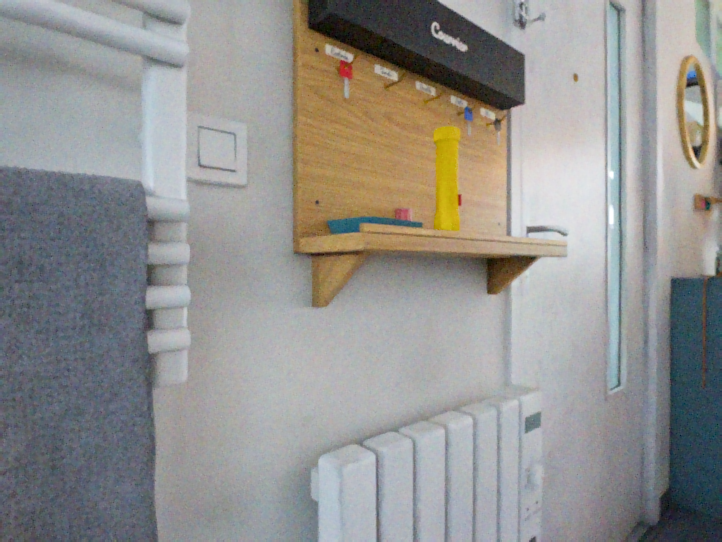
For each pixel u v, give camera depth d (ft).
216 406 1.789
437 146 2.215
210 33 1.764
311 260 2.090
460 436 2.322
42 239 1.142
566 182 4.066
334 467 1.820
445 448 2.287
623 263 5.088
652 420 5.445
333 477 1.818
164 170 1.450
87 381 1.208
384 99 2.325
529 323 3.630
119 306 1.254
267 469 1.941
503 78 2.763
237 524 1.849
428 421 2.381
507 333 3.210
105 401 1.235
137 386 1.283
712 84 7.582
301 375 2.056
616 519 4.954
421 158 2.518
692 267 6.682
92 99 1.495
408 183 2.448
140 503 1.291
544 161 3.788
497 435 2.600
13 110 1.355
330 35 2.069
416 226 2.002
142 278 1.285
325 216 2.077
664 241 5.732
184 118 1.495
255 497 1.903
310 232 2.022
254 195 1.896
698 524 5.458
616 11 5.040
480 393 3.004
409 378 2.539
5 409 1.076
